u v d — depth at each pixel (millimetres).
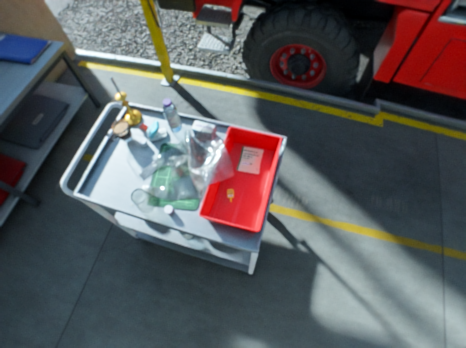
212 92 2466
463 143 2196
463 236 1821
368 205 1948
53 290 1685
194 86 2505
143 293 1687
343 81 2459
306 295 1675
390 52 2016
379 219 1897
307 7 2064
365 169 2086
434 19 1699
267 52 2441
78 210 1951
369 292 1670
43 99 2159
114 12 3980
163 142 1192
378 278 1709
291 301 1660
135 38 3629
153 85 2524
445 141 2206
